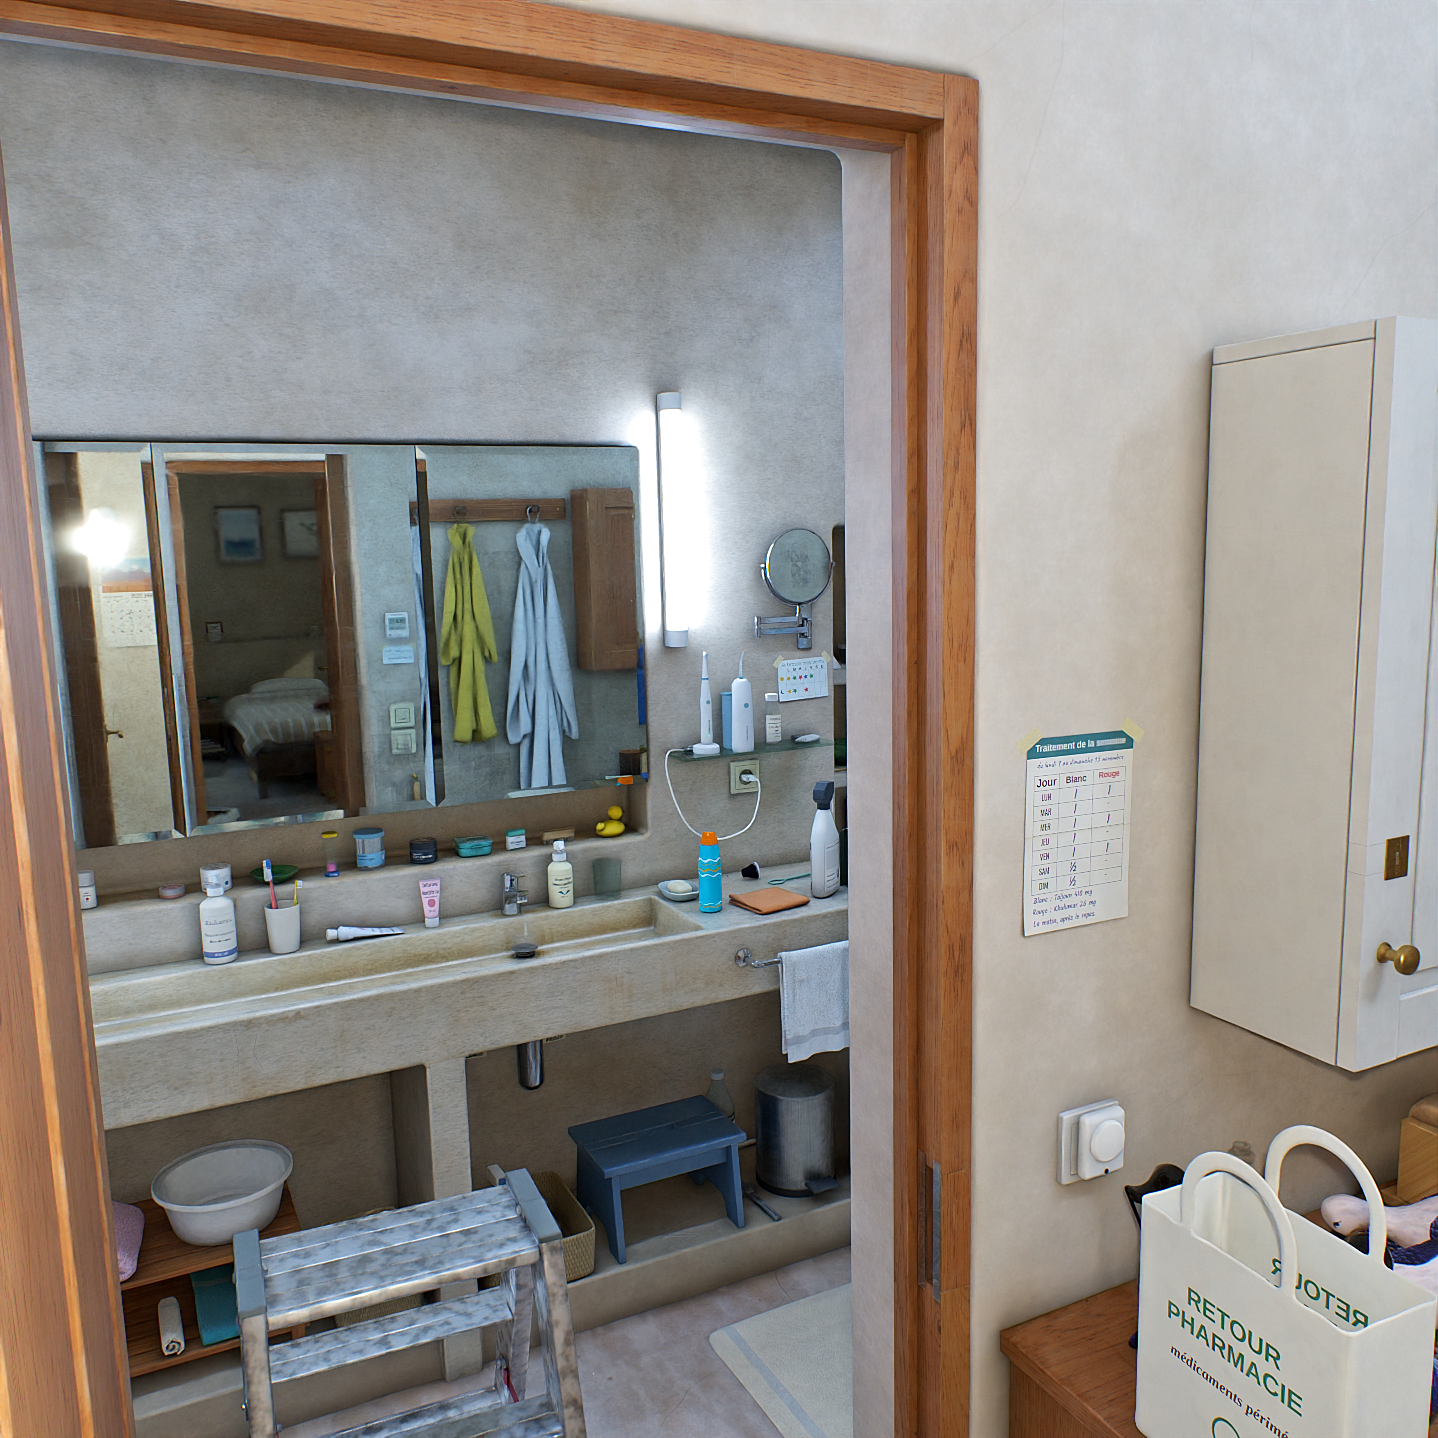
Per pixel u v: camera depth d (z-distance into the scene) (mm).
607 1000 2622
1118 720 1329
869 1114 1491
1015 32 1163
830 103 1090
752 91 1056
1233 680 1330
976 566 1225
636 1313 2773
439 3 930
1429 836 1252
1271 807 1300
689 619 3040
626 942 2891
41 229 2334
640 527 2956
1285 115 1329
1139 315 1273
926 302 1188
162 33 888
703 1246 2832
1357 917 1222
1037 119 1186
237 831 2759
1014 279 1197
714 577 3056
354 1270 1677
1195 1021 1441
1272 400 1256
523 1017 2540
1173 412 1310
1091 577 1287
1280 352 1243
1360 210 1399
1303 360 1220
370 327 2621
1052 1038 1343
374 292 2616
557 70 997
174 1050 2242
